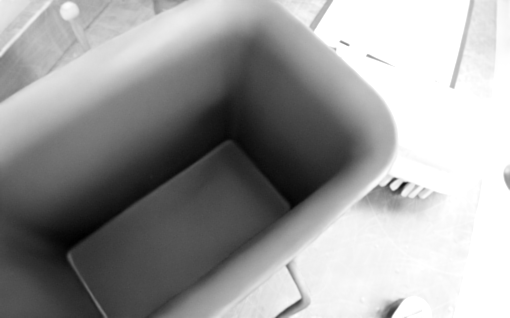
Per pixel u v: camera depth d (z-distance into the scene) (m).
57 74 0.157
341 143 0.183
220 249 0.262
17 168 0.164
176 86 0.200
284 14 0.179
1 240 0.178
